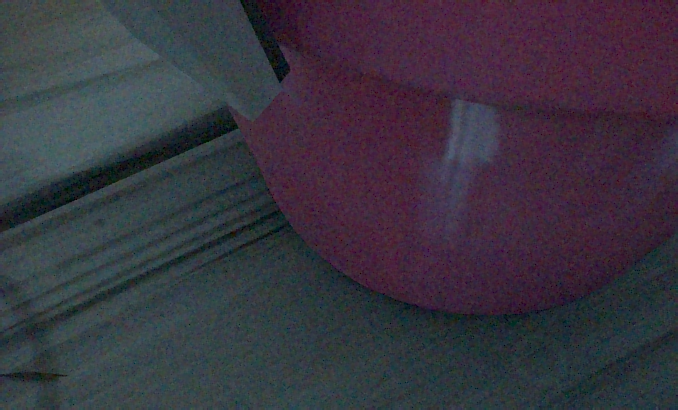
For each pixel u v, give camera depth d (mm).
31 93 203
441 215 127
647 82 77
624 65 76
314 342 171
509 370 168
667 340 172
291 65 105
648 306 175
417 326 173
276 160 142
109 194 188
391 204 129
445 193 119
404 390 166
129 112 200
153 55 209
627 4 70
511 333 172
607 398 165
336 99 107
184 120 200
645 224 131
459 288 157
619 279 178
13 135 196
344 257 165
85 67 207
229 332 172
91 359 169
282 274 178
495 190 116
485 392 166
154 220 185
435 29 76
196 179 191
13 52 209
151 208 187
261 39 77
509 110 97
